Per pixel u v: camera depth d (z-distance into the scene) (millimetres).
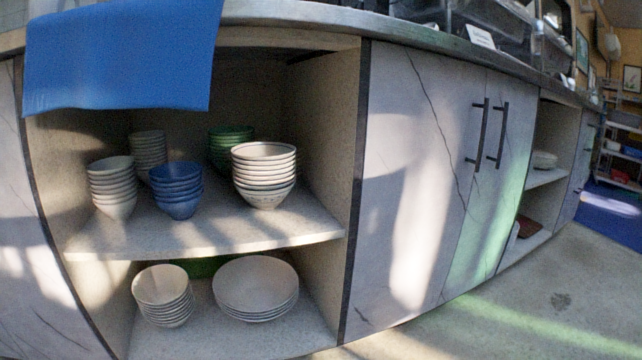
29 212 254
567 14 1772
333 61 508
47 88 202
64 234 323
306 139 701
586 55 2078
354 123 449
